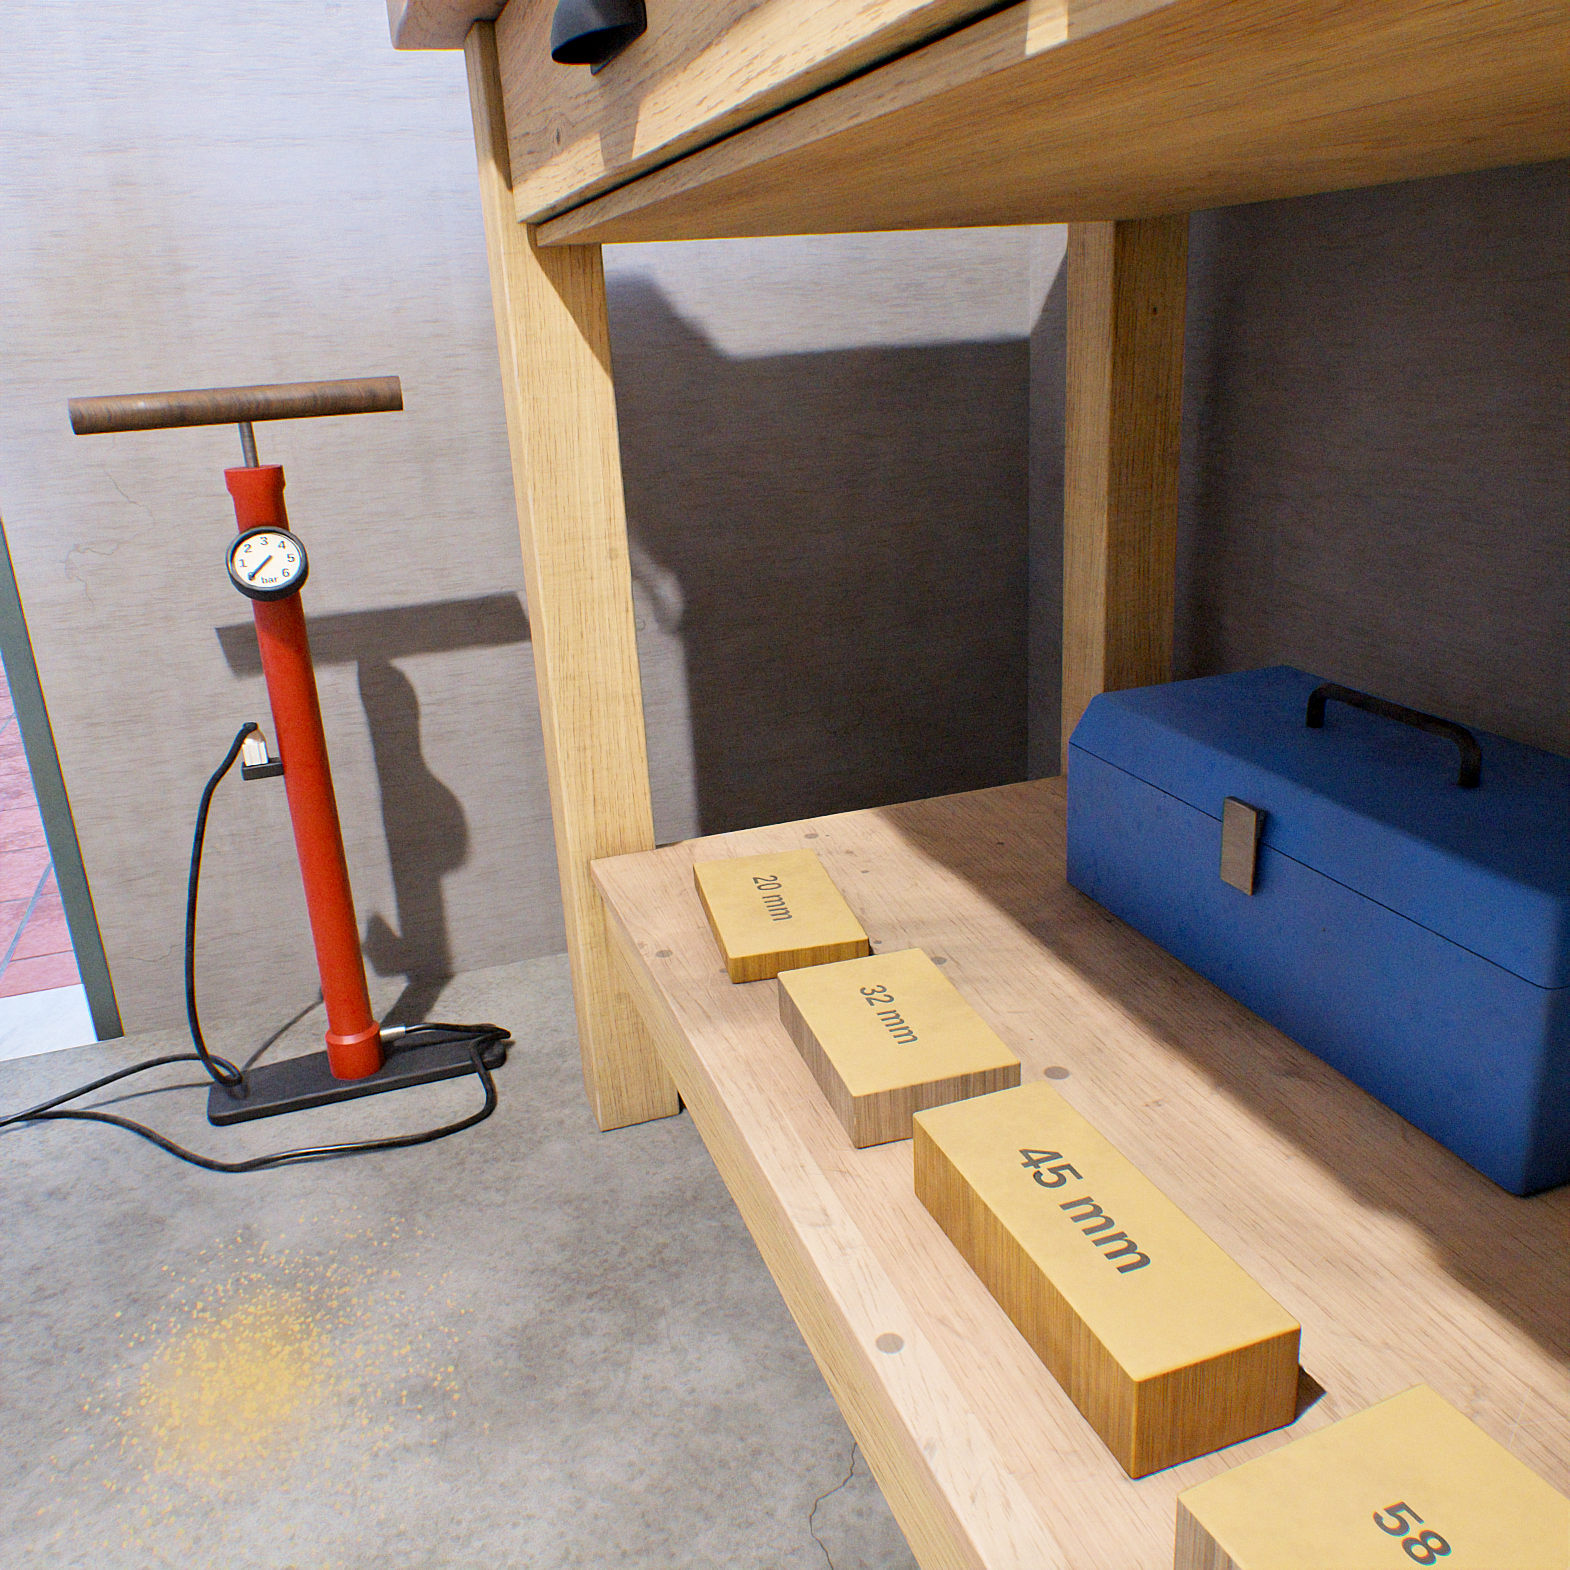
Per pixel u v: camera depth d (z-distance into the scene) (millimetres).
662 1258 983
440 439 1275
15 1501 808
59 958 1531
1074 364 1128
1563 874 604
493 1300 951
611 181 665
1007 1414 511
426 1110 1188
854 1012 743
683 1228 1014
